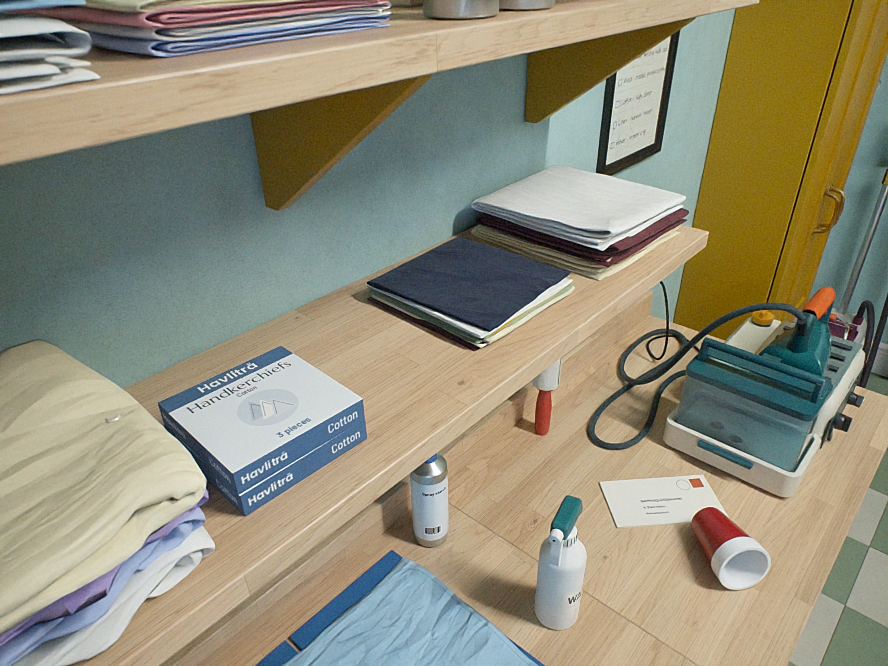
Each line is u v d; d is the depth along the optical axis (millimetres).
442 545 1086
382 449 582
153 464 416
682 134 1532
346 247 843
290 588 971
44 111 275
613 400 1405
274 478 524
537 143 1090
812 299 1218
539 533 1104
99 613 404
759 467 1156
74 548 367
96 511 386
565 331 750
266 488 522
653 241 923
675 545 1076
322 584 1025
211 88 326
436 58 436
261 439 524
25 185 542
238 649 929
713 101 1605
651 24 638
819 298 1213
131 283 641
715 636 936
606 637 938
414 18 503
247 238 724
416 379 673
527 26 496
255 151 694
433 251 888
